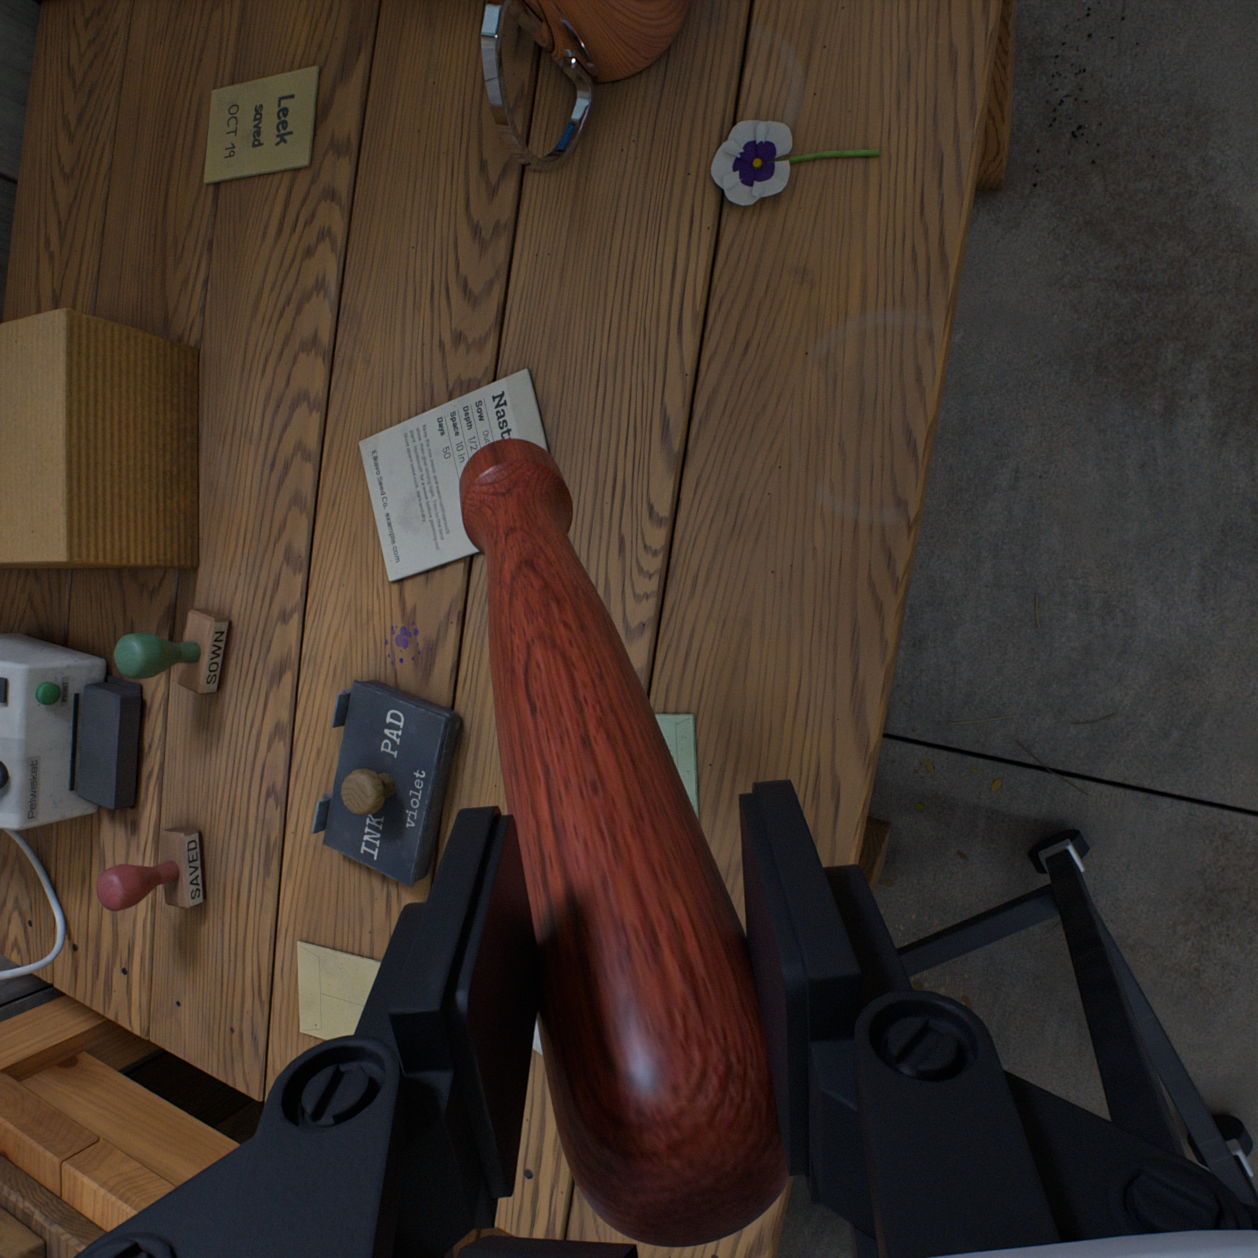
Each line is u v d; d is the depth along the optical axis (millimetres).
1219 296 945
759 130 370
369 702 458
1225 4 920
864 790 375
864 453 367
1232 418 948
